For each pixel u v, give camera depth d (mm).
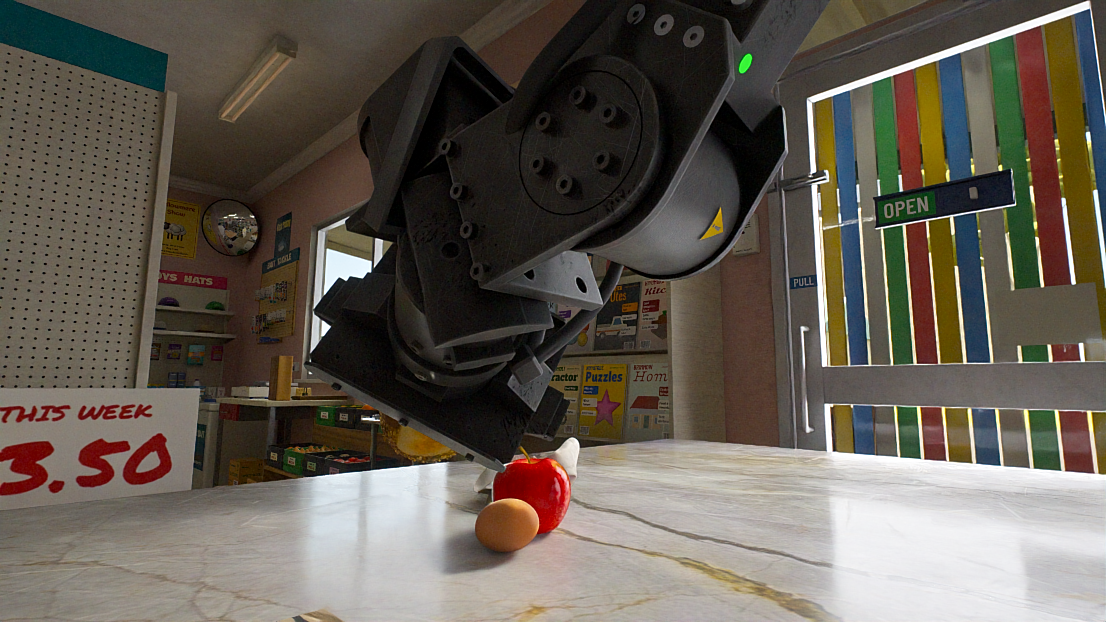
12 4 1540
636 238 167
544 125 167
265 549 486
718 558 468
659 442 1420
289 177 5490
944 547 504
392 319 247
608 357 2164
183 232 5807
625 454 1170
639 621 342
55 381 1527
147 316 1667
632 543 511
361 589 393
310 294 4932
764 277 1970
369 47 3528
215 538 520
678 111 153
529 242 169
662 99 155
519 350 248
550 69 164
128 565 442
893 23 1741
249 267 6143
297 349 4936
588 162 160
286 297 5088
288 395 3817
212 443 4503
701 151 166
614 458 1105
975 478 888
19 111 1526
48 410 1372
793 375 1882
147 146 1724
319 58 3650
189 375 5699
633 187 151
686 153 150
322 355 282
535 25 3023
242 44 3504
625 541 518
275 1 3108
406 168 210
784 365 1873
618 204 153
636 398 2012
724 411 2020
